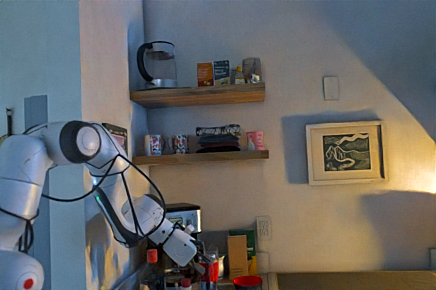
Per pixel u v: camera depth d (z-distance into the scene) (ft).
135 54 5.617
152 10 6.139
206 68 5.425
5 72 6.141
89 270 3.733
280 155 5.800
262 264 5.678
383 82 5.695
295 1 5.900
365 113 5.699
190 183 5.924
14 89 6.109
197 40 6.033
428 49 5.651
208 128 5.239
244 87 5.080
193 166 5.933
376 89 5.700
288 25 5.892
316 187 5.718
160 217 4.020
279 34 5.899
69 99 3.768
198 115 5.968
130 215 3.635
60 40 3.811
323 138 5.679
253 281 4.796
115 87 4.714
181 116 5.996
